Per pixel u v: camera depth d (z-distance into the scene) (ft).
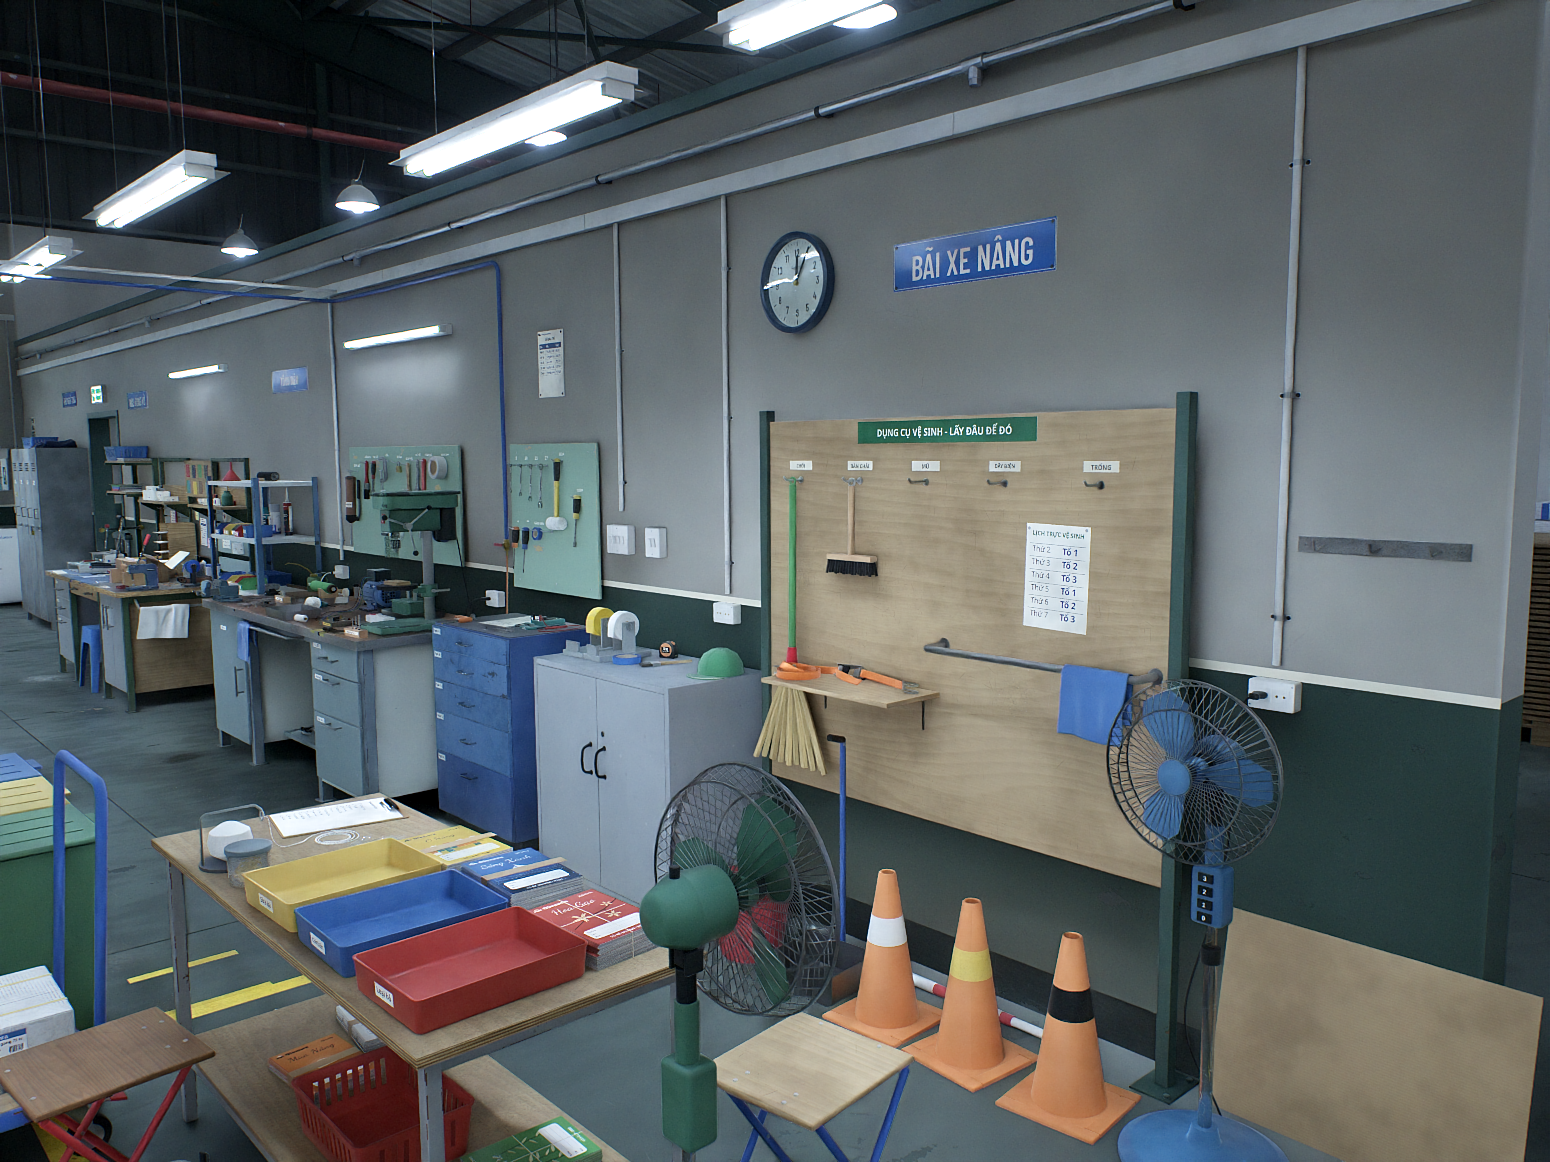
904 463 12.161
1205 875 9.050
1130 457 10.243
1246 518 9.879
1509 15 8.195
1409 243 8.783
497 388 18.822
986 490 11.415
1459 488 8.667
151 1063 8.145
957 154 11.777
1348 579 9.305
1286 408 9.480
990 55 11.133
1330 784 9.540
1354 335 9.124
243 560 28.346
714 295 14.706
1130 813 10.527
